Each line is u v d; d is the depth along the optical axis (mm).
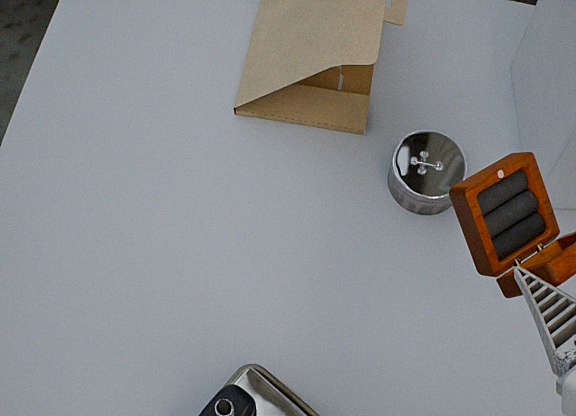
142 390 808
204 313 844
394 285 859
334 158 923
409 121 945
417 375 818
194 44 989
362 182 911
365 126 941
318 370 820
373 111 950
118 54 982
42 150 924
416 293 856
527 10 1022
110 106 950
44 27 1939
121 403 802
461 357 826
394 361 824
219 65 976
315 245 878
